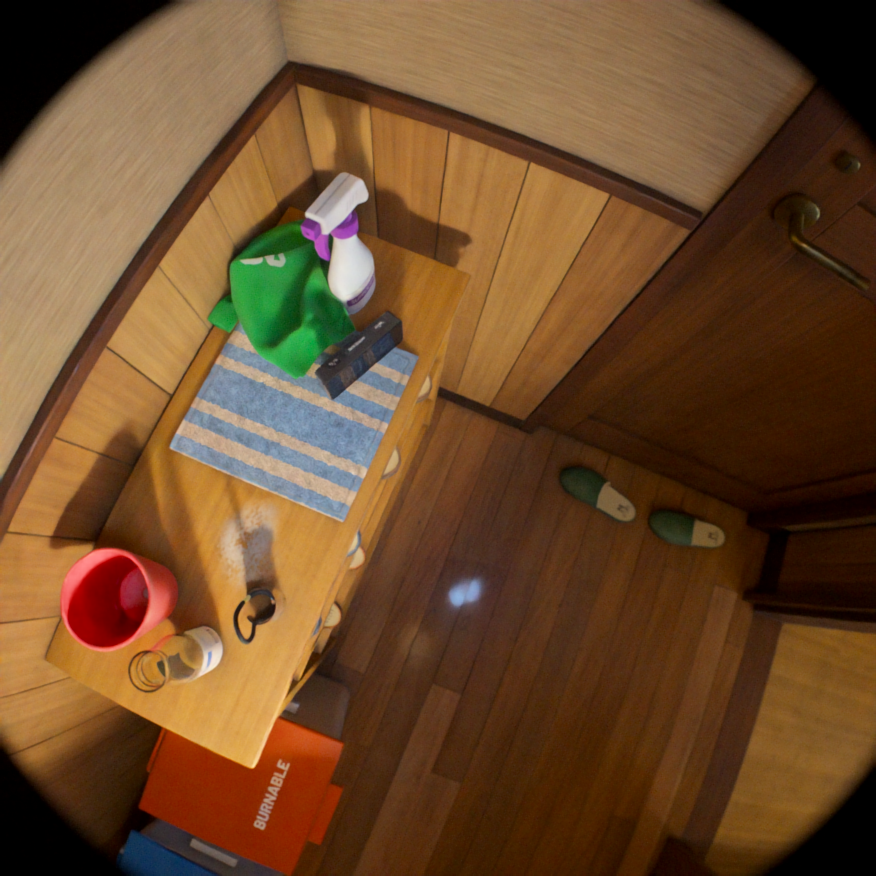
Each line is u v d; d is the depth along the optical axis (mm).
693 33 342
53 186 318
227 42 414
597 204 568
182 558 553
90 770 705
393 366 629
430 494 1373
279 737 800
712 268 630
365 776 1185
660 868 1150
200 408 593
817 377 753
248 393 603
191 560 554
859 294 561
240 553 561
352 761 1191
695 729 1283
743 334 742
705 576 1390
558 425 1390
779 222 509
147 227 444
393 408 616
